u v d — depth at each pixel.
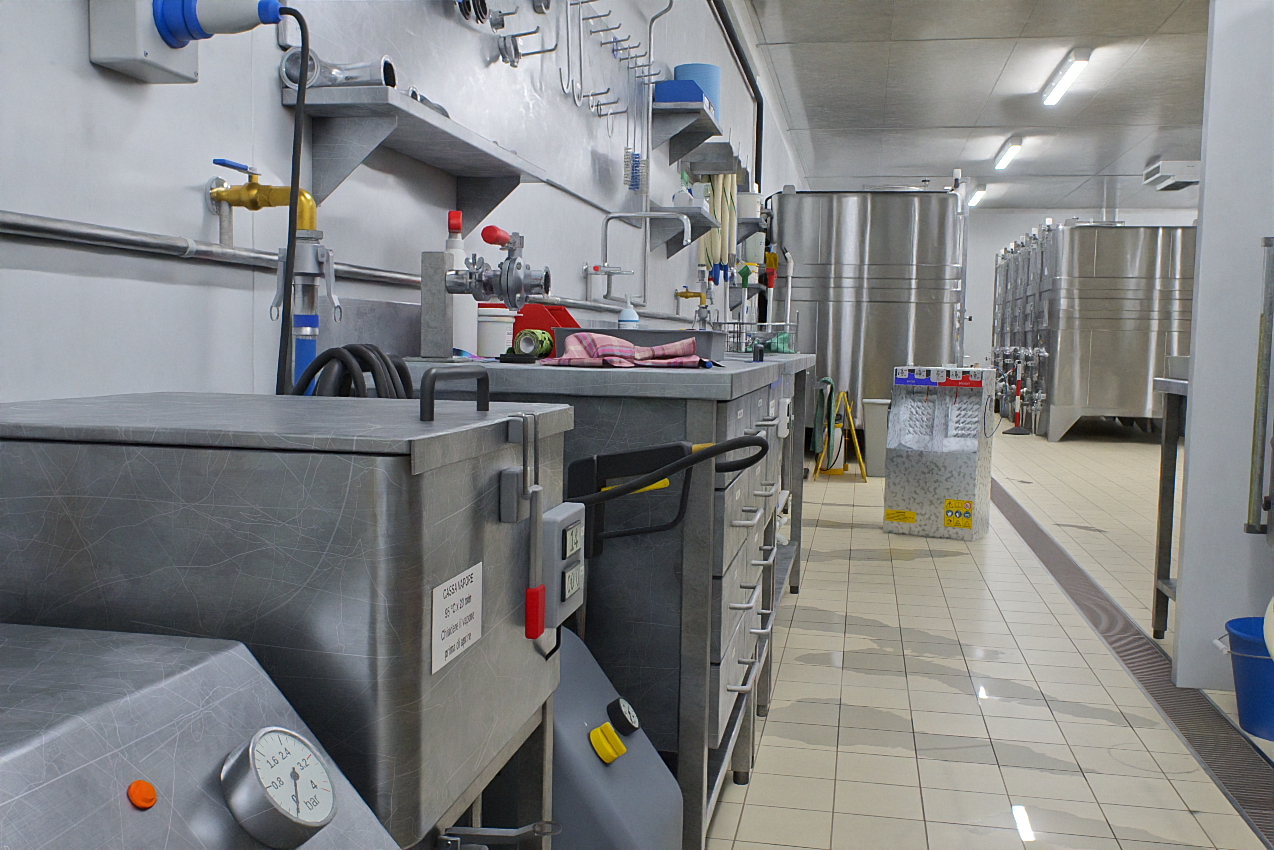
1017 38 7.821
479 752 0.956
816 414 4.002
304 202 1.528
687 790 1.708
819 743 2.768
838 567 4.948
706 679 1.693
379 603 0.797
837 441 8.404
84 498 0.832
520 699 1.069
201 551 0.818
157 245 1.397
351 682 0.804
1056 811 2.391
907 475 5.817
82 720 0.610
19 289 1.208
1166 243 11.395
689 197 4.693
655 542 1.732
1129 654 3.646
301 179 1.799
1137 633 3.917
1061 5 7.064
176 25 1.318
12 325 1.200
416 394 1.784
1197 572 3.256
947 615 4.109
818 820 2.321
